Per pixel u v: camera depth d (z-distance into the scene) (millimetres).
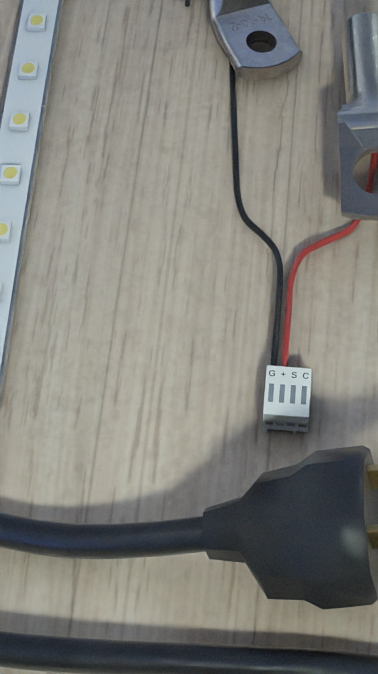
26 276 381
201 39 422
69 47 423
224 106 409
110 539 331
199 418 357
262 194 392
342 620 328
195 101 410
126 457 352
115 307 375
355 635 326
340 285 376
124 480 349
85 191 395
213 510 326
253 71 408
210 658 317
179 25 426
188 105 409
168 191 394
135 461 352
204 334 370
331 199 390
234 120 404
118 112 409
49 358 368
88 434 356
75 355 368
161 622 330
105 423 357
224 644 320
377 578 319
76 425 357
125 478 349
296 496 316
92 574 337
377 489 331
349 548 310
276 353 361
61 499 347
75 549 333
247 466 350
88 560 339
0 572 338
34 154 399
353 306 372
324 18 425
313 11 427
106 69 418
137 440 355
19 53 418
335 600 318
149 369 365
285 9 428
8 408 361
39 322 373
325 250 382
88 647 318
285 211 389
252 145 401
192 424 356
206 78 414
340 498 312
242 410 358
